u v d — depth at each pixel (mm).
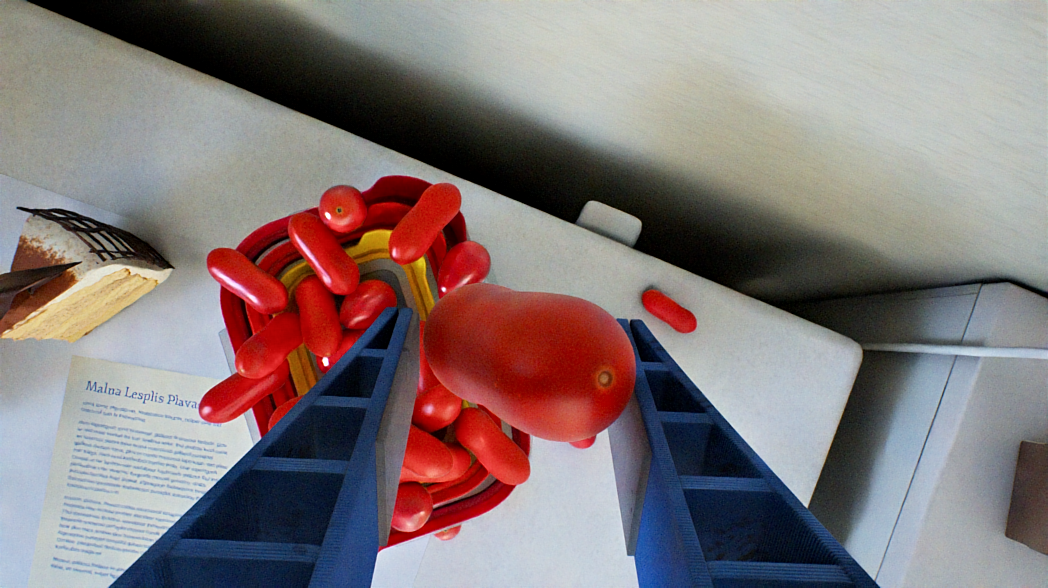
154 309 555
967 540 515
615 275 569
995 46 290
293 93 904
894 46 317
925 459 539
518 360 83
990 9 271
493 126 693
